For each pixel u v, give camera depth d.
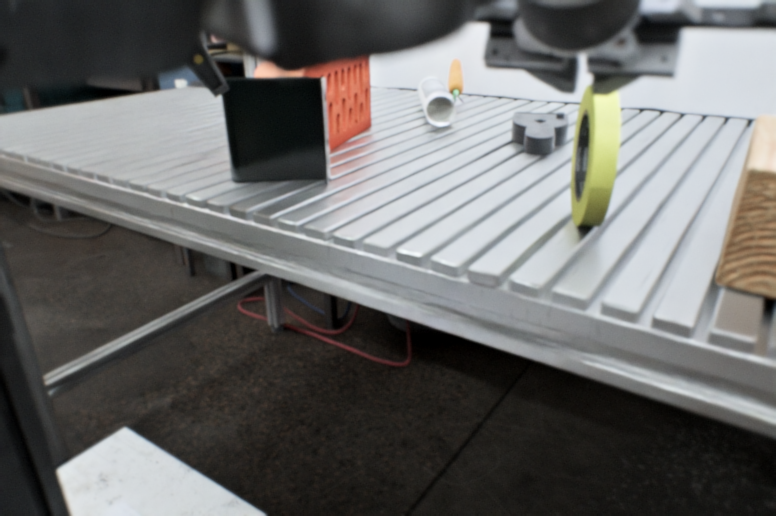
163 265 2.297
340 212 0.581
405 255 0.493
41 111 1.126
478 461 1.315
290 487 1.253
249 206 0.601
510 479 1.265
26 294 2.086
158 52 0.136
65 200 0.817
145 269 2.266
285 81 0.636
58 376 1.259
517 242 0.506
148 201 0.682
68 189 0.801
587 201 0.482
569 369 0.453
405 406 1.494
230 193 0.641
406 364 1.656
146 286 2.132
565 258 0.474
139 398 1.537
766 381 0.364
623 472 1.279
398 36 0.143
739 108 0.987
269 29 0.133
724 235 0.514
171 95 1.286
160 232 0.709
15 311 1.145
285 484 1.261
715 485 1.242
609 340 0.415
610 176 0.467
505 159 0.765
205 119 1.029
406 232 0.530
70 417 1.471
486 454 1.335
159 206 0.673
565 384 1.569
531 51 0.300
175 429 1.425
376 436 1.394
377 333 1.817
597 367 0.439
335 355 1.709
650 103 1.075
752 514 1.171
